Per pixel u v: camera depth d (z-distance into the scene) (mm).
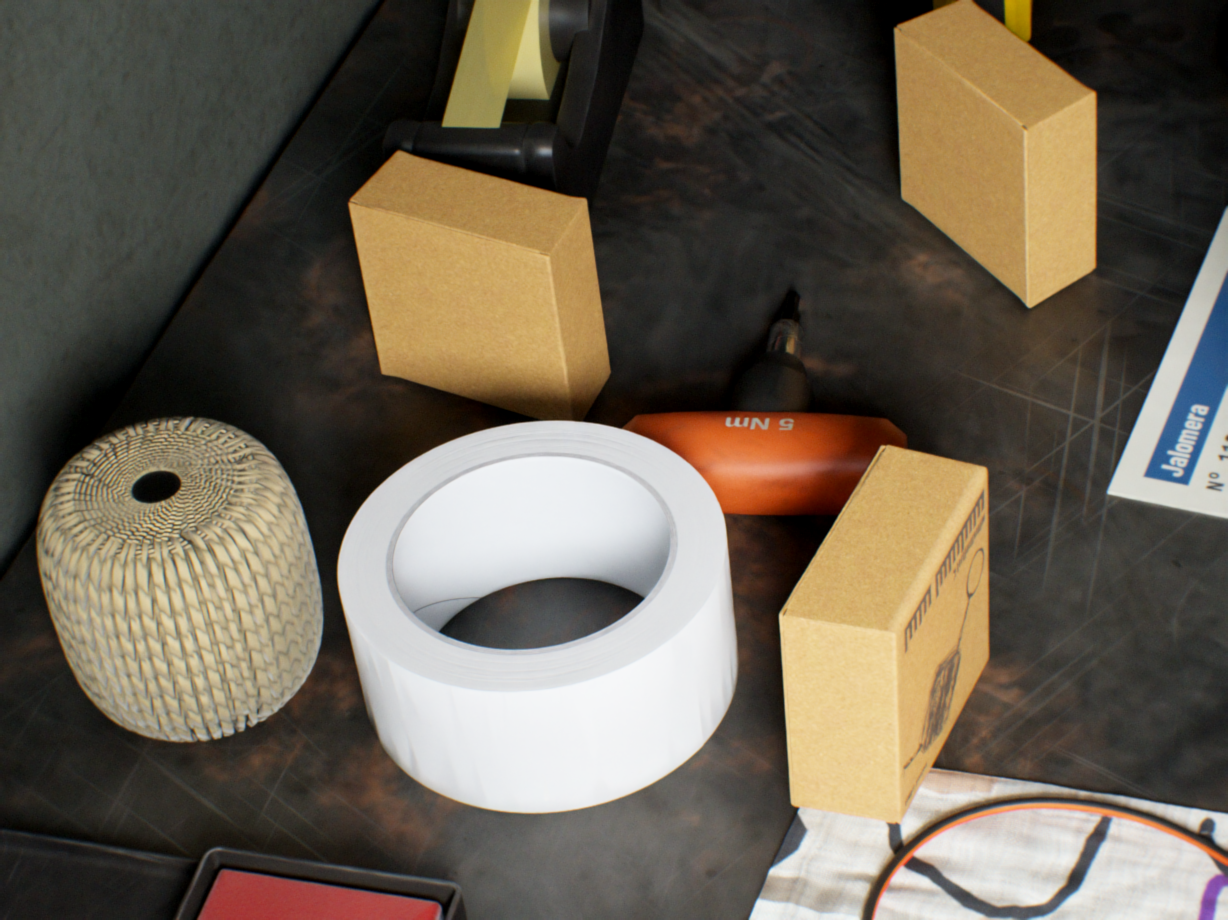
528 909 759
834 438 843
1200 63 1014
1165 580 826
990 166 904
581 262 878
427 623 832
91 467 800
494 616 843
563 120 969
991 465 869
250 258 984
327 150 1027
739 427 851
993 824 763
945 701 777
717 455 846
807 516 861
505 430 830
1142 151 978
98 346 945
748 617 832
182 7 968
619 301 946
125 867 779
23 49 871
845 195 976
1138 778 771
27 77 876
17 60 868
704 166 997
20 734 826
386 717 790
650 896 758
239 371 939
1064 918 737
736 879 760
